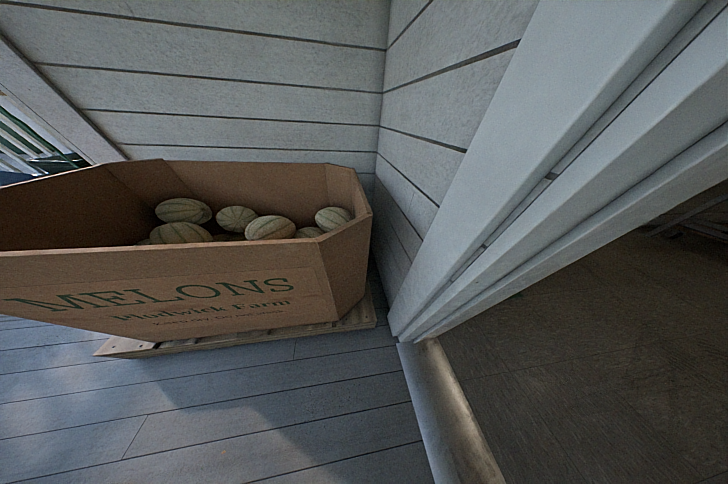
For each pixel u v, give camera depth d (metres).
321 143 0.684
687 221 1.615
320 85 0.552
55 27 0.410
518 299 0.849
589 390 0.569
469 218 0.214
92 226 0.481
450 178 0.275
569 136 0.123
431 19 0.287
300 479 0.403
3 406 0.470
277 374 0.559
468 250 0.229
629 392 0.570
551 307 0.822
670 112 0.093
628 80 0.100
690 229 1.313
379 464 0.426
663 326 0.773
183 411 0.481
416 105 0.363
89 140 0.568
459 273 0.274
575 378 0.594
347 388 0.540
